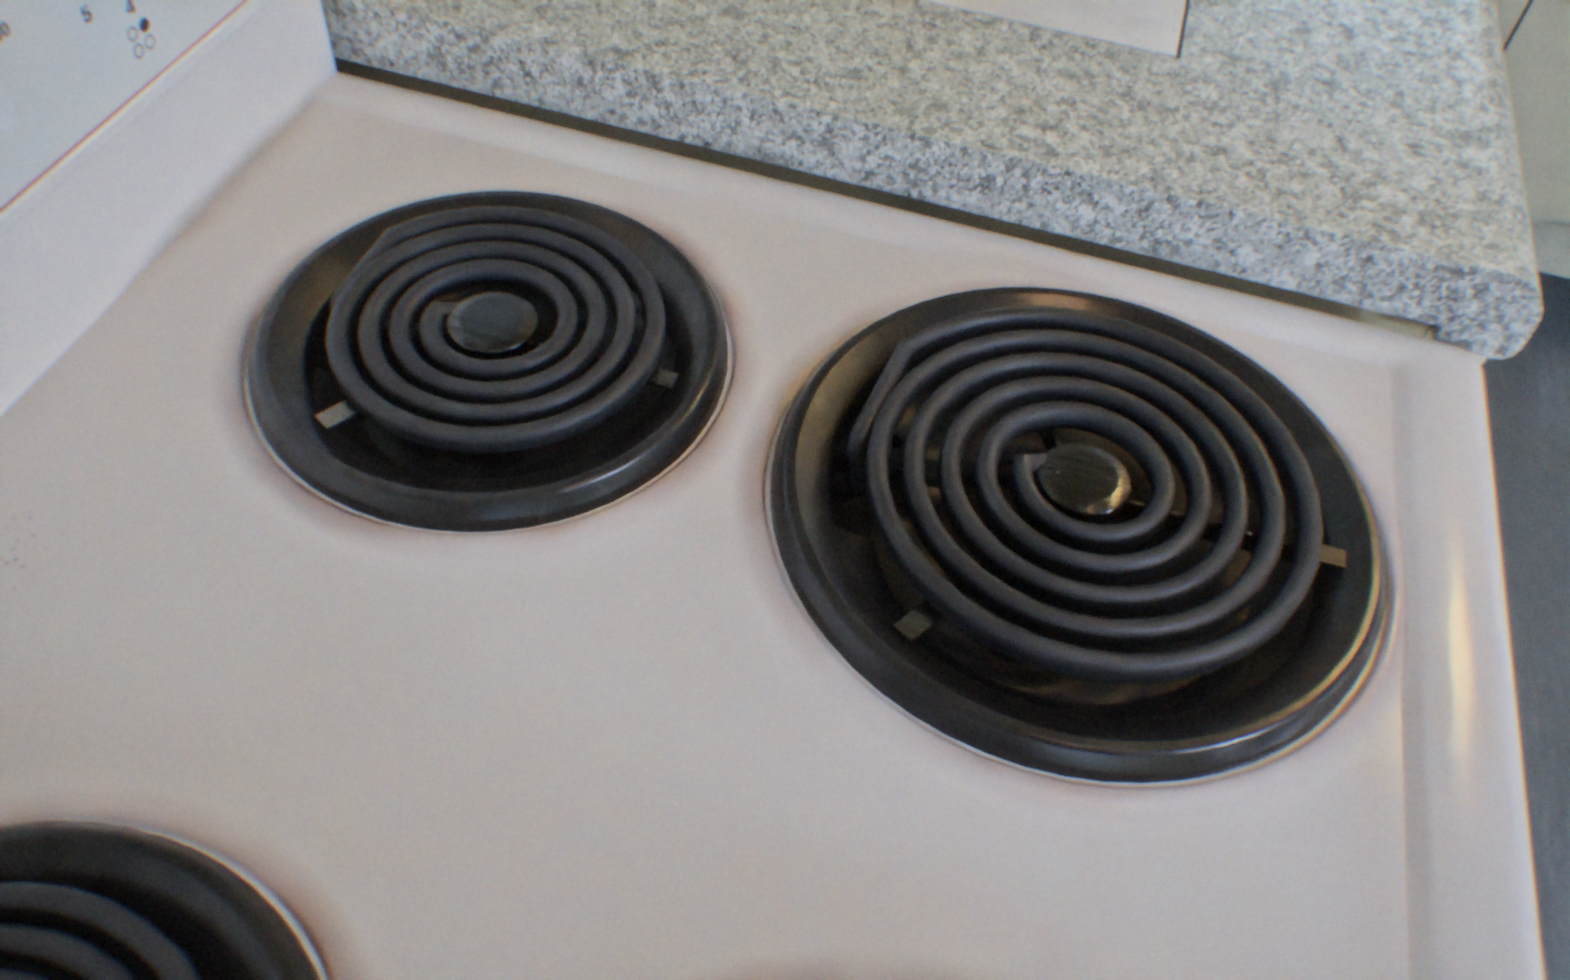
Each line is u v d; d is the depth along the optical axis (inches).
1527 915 14.72
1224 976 14.04
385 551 16.75
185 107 19.72
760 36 23.26
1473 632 17.27
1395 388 20.47
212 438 17.74
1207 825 15.20
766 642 16.35
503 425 17.76
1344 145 22.57
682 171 22.39
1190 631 16.28
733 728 15.50
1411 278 21.09
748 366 19.51
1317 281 21.62
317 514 17.01
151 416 17.91
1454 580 17.84
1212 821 15.24
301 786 14.55
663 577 16.87
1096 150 21.82
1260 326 21.10
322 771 14.69
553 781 14.86
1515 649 60.32
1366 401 20.23
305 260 19.63
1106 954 14.08
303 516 17.00
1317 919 14.56
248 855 13.92
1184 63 23.91
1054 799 15.23
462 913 13.77
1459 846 15.18
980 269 21.53
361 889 13.85
